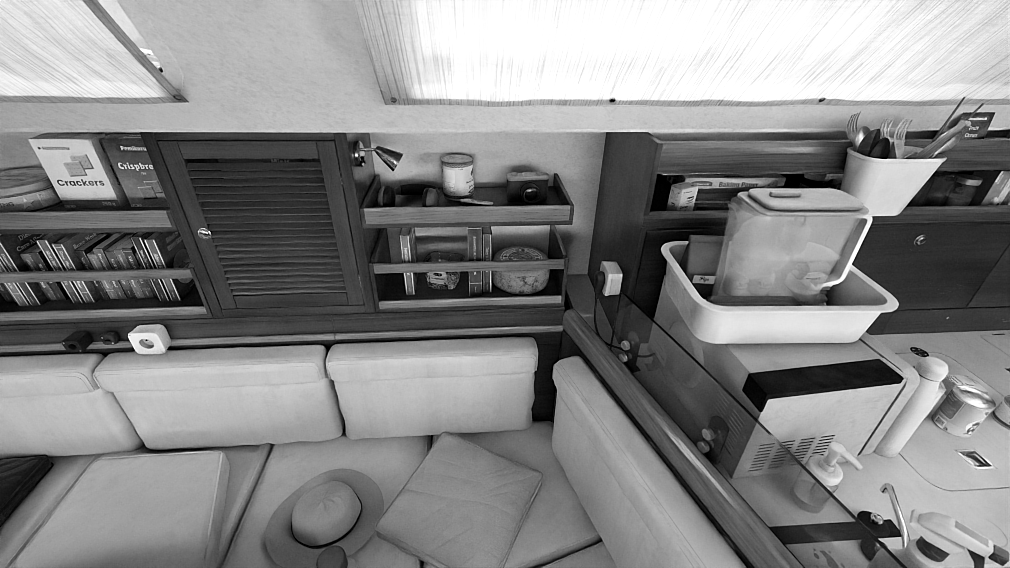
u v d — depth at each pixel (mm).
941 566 676
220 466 1430
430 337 1486
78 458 1543
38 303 1389
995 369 1327
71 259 1328
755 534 868
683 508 979
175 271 1301
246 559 1275
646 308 1322
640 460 1077
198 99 967
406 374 1420
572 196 1566
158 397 1409
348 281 1351
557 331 1496
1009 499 982
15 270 1327
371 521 1364
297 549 1293
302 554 1283
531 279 1457
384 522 1301
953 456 1071
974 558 646
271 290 1353
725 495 932
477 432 1624
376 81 952
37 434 1441
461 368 1425
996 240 1293
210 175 1159
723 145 1085
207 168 1146
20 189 1236
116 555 1192
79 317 1343
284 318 1397
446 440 1536
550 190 1501
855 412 934
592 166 1515
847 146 1110
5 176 1295
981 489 1004
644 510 1018
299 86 952
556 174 1502
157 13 806
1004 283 1380
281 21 830
